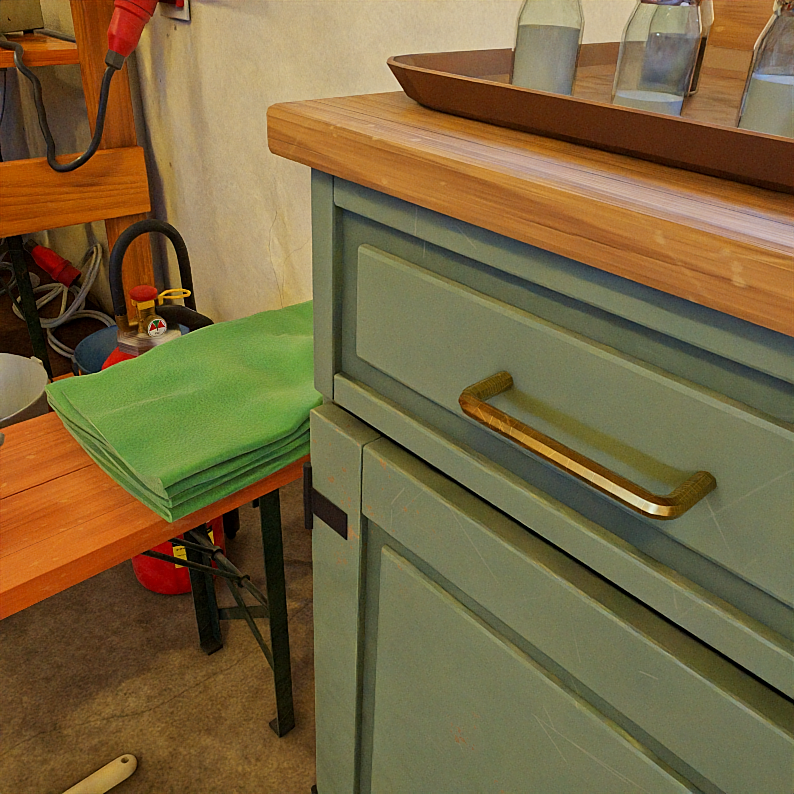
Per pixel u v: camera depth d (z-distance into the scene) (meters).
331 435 0.518
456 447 0.429
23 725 1.036
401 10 0.991
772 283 0.256
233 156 1.411
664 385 0.316
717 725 0.347
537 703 0.447
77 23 1.388
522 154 0.354
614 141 0.355
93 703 1.071
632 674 0.377
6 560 0.653
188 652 1.155
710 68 0.621
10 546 0.668
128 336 1.059
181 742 1.025
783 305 0.256
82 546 0.672
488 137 0.384
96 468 0.771
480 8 0.902
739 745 0.341
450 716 0.526
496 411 0.348
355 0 1.048
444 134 0.385
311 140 0.417
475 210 0.345
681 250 0.277
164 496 0.691
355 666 0.606
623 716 0.403
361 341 0.466
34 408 1.260
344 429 0.509
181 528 0.729
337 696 0.649
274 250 1.413
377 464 0.487
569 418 0.361
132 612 1.219
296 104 0.439
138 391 0.827
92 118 1.472
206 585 1.114
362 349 0.468
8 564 0.649
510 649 0.452
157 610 1.225
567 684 0.429
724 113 0.456
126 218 1.563
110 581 1.275
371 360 0.464
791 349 0.269
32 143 2.185
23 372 1.385
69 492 0.736
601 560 0.371
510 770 0.492
